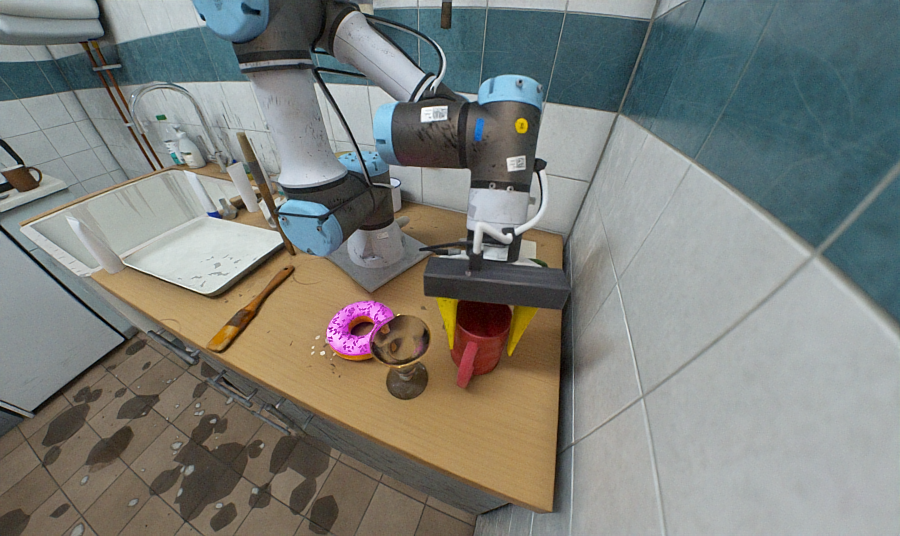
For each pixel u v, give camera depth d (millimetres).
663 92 289
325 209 316
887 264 66
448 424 306
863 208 77
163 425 976
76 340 1018
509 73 495
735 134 157
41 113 952
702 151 192
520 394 340
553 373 366
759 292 117
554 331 426
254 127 802
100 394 1027
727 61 175
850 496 59
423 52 521
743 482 97
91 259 753
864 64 78
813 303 90
